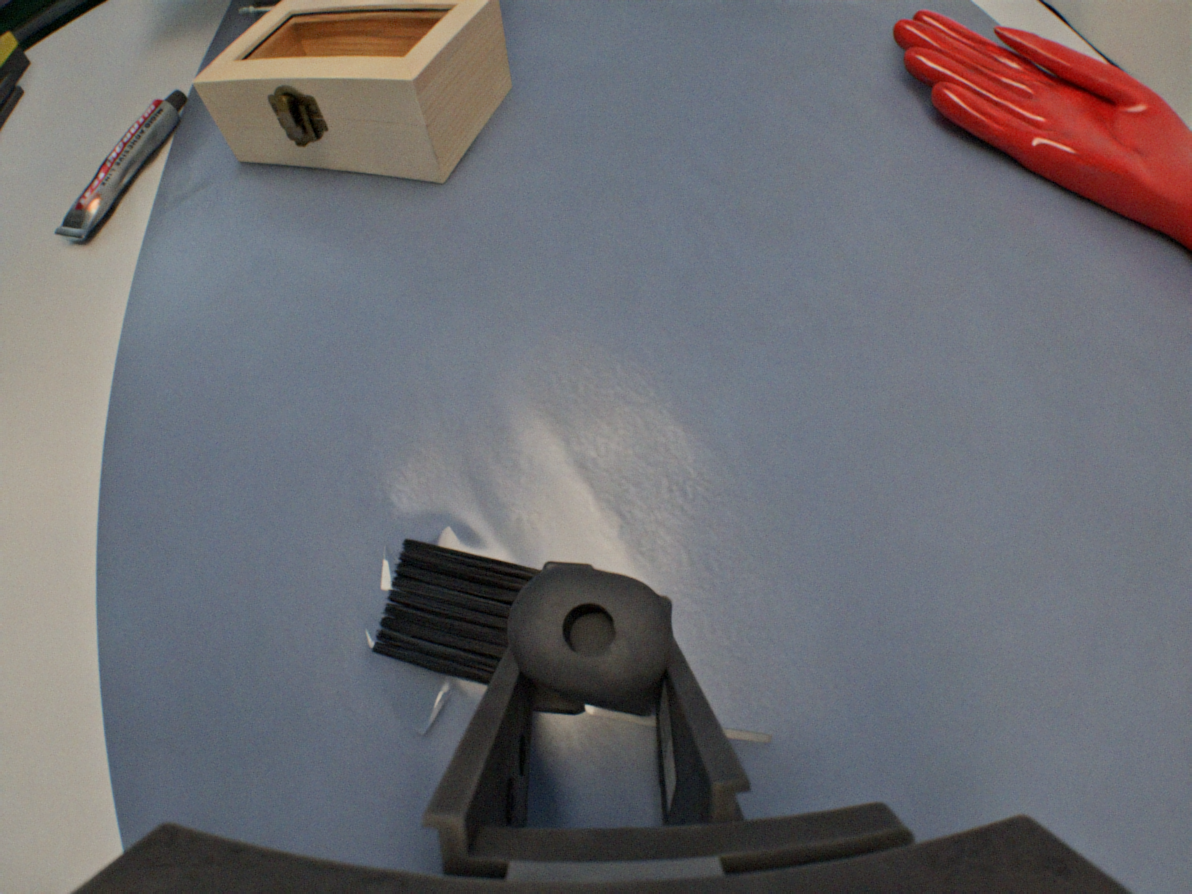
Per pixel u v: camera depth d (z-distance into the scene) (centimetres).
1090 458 17.5
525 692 11.4
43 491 18.8
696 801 7.1
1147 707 13.7
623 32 28.2
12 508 18.5
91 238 24.7
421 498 18.0
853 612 16.1
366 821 14.2
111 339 21.6
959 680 15.0
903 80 26.5
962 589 16.1
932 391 18.8
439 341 20.3
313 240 22.7
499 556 17.2
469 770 6.6
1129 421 18.0
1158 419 17.9
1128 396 18.4
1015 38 23.9
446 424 19.0
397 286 21.4
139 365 20.8
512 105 25.6
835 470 17.8
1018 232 21.8
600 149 24.0
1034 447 17.8
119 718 15.2
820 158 23.6
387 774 14.8
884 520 17.1
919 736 14.5
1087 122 21.8
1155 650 14.4
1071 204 22.8
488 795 6.9
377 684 15.8
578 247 21.7
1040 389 18.7
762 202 22.4
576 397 19.2
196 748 14.9
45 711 15.2
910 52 24.5
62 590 17.1
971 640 15.4
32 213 26.8
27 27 57.6
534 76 26.6
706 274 21.0
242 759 14.9
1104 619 15.2
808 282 20.8
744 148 23.8
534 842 5.8
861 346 19.6
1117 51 29.5
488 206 22.8
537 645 10.0
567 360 19.8
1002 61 25.4
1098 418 18.1
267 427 19.3
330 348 20.4
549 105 25.5
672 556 17.0
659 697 11.8
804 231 21.8
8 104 34.3
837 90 25.8
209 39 33.1
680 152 23.8
